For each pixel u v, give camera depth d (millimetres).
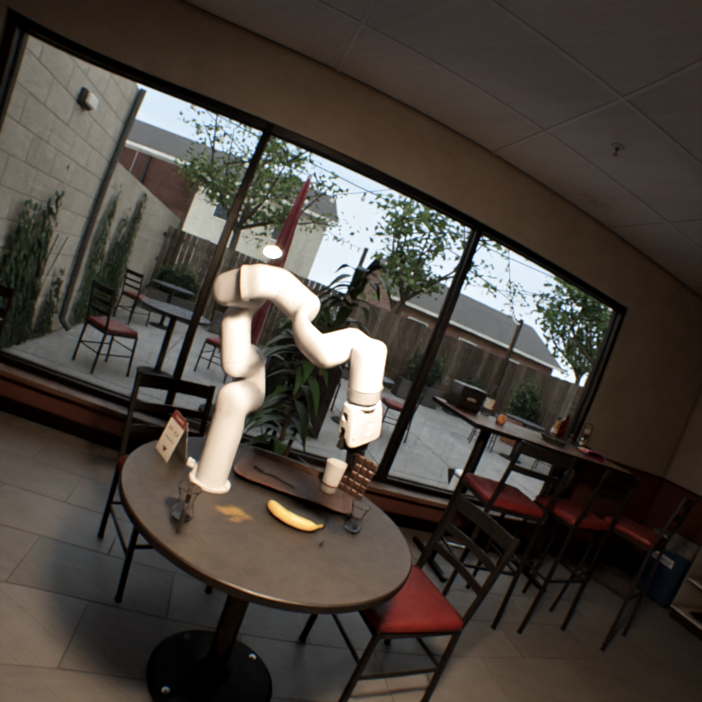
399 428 3245
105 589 1546
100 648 1285
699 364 3952
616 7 1406
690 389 3977
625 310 3579
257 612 1809
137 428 1819
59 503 1919
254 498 1288
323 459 3153
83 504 2005
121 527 1979
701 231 2662
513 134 2613
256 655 1530
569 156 2568
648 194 2552
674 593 3301
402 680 1683
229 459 1236
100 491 2186
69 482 2123
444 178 2945
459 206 3008
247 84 2516
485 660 1988
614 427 3763
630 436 3845
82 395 2550
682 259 3222
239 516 1149
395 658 1816
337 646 1775
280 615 1849
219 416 1205
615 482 2273
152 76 2378
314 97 2633
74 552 1659
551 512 2489
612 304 3529
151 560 1848
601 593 3247
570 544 3903
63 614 1346
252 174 2652
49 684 1113
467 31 1833
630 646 2530
